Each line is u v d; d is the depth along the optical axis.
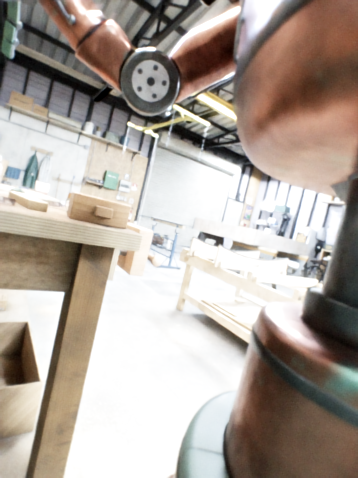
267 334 0.239
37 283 0.531
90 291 0.566
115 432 1.018
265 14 0.181
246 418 0.241
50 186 6.692
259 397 0.230
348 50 0.136
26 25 4.885
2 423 0.708
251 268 2.403
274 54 0.178
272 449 0.207
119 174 7.423
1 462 0.654
